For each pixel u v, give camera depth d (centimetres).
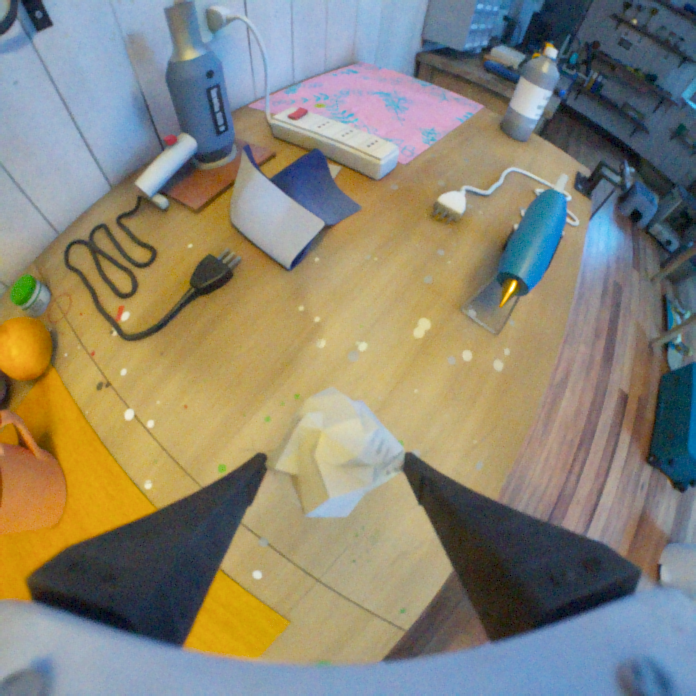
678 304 132.7
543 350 29.8
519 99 41.8
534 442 104.3
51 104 21.0
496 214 37.8
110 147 32.2
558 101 73.3
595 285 140.3
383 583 20.4
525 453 102.4
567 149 208.8
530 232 23.3
